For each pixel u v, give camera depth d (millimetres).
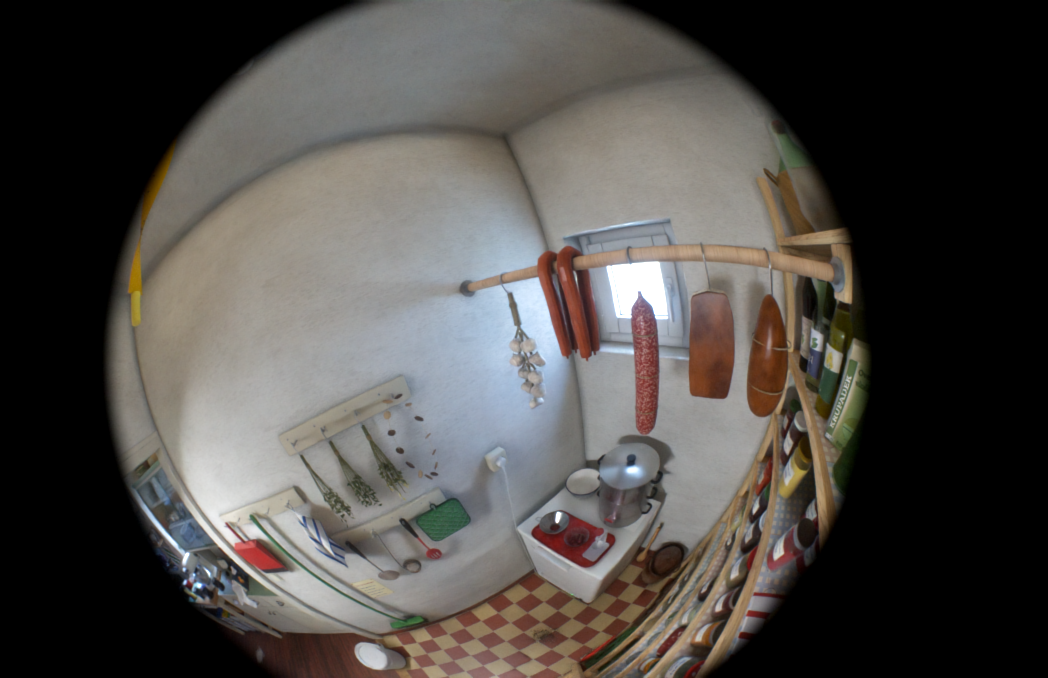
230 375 375
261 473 430
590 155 593
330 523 573
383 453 653
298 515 459
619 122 383
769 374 140
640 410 426
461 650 538
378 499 686
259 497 402
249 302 404
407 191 640
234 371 386
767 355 141
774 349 124
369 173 548
